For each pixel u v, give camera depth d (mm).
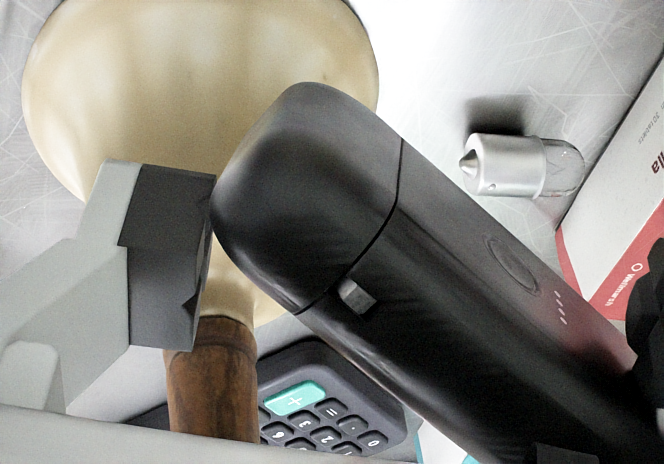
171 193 124
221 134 194
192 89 198
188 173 128
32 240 264
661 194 238
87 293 113
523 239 288
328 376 305
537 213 280
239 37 205
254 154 115
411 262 114
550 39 236
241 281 191
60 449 85
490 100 248
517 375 117
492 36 234
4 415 87
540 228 285
